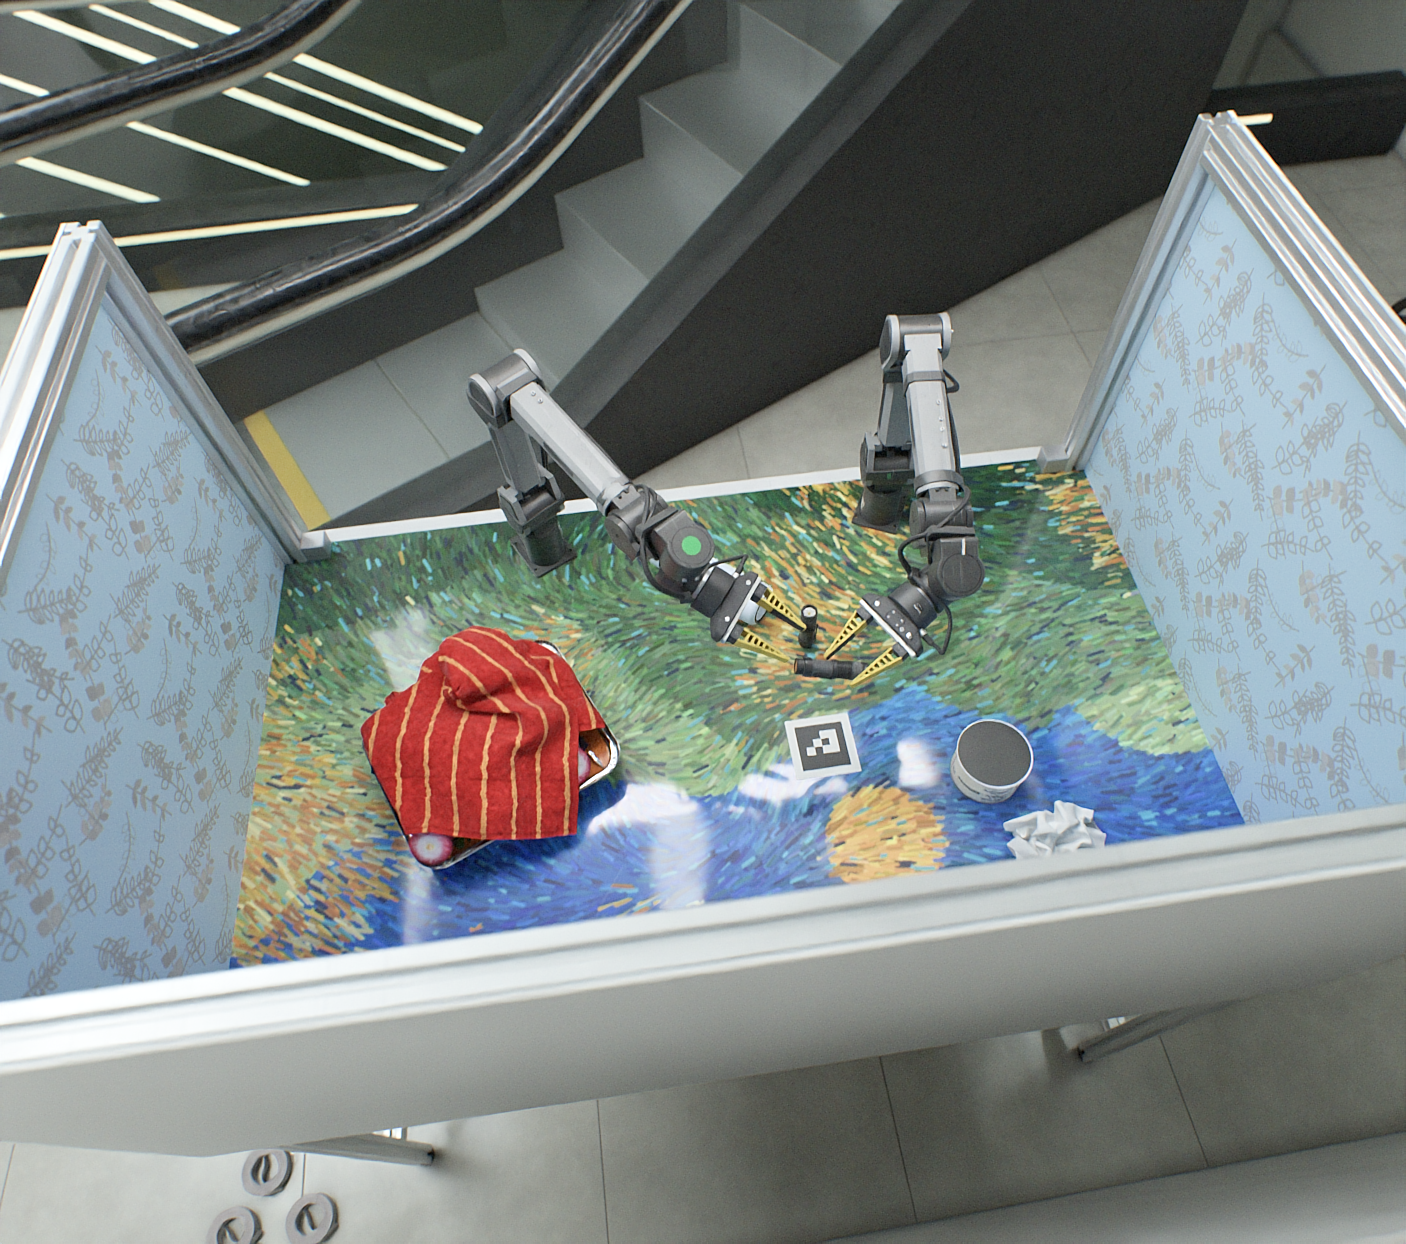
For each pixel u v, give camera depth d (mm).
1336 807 1131
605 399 2503
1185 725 1407
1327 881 656
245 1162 1843
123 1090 698
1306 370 1088
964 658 1477
